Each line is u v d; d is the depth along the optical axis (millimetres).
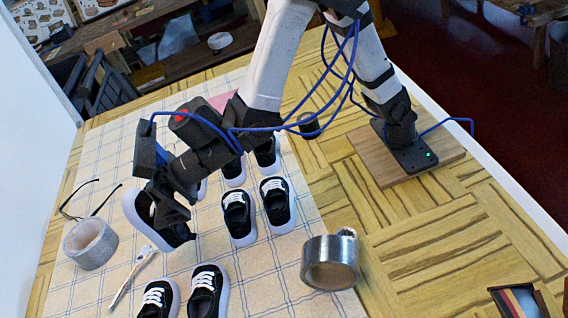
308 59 1259
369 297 626
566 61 1784
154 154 615
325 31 679
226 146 647
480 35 2527
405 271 640
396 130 789
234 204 794
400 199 751
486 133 1884
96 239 831
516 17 2567
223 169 888
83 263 830
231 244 789
